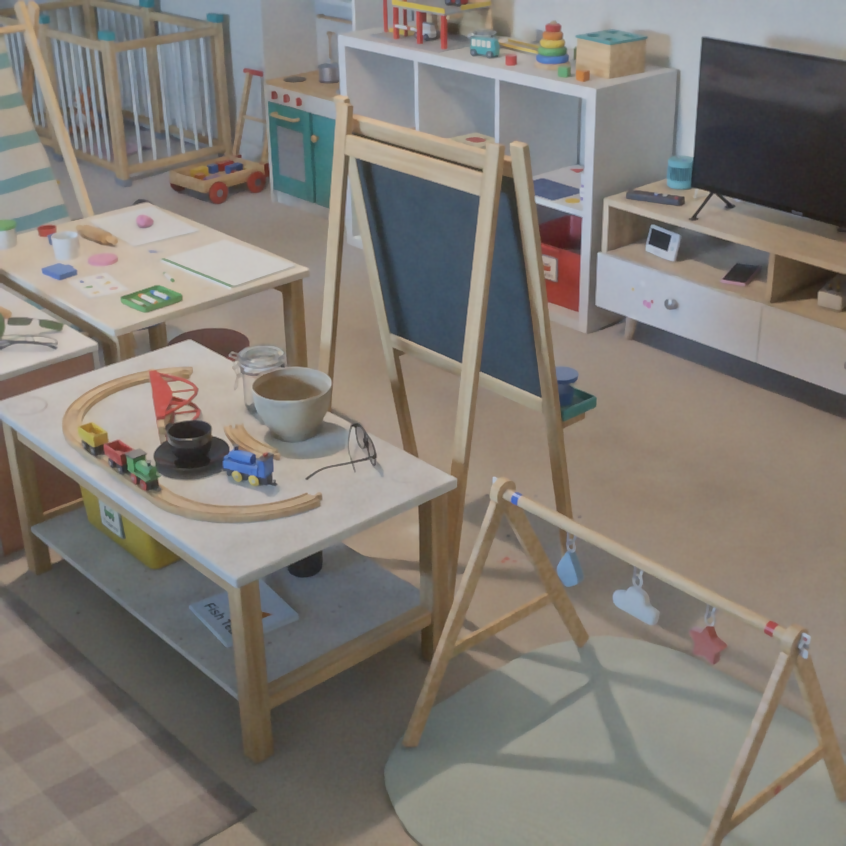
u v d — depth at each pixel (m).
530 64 4.210
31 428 2.788
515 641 2.806
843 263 3.494
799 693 2.635
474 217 2.633
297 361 3.529
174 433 2.645
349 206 4.966
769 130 3.629
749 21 3.890
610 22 4.277
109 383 2.951
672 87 4.128
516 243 2.574
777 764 2.433
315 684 2.522
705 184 3.849
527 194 2.472
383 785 2.424
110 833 2.322
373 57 4.800
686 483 3.388
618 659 2.722
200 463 2.620
